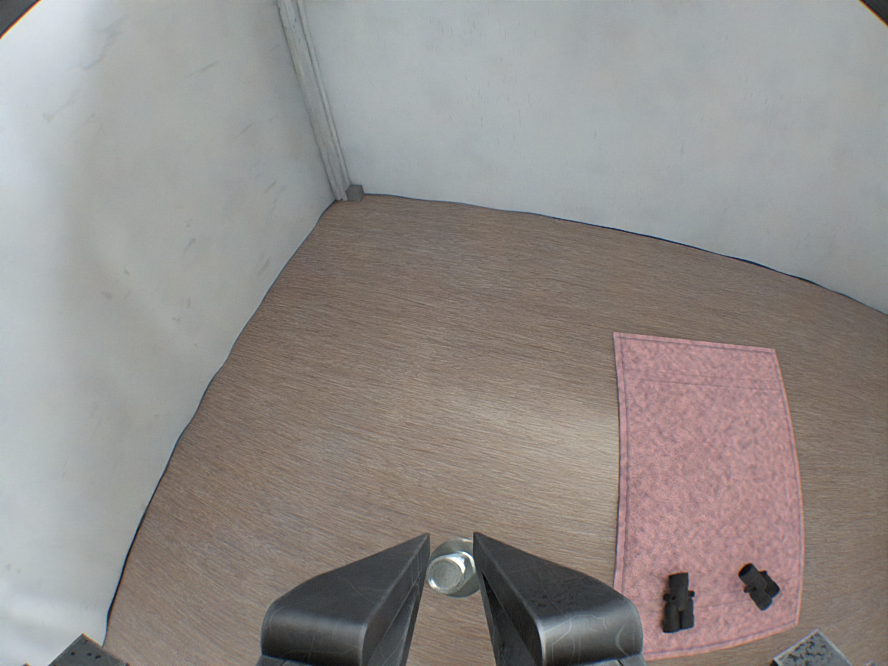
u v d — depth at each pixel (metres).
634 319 0.552
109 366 0.363
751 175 0.472
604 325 0.551
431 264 0.652
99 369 0.350
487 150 0.626
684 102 0.435
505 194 0.692
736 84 0.374
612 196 0.620
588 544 0.379
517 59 0.475
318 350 0.568
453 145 0.641
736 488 0.380
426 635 0.337
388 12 0.458
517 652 0.075
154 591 0.355
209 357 0.536
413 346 0.558
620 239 0.656
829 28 0.198
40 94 0.180
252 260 0.595
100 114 0.268
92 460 0.339
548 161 0.611
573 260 0.632
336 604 0.060
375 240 0.701
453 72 0.525
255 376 0.549
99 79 0.246
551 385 0.503
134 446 0.408
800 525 0.325
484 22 0.441
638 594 0.332
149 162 0.358
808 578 0.277
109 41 0.232
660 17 0.348
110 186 0.314
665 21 0.349
